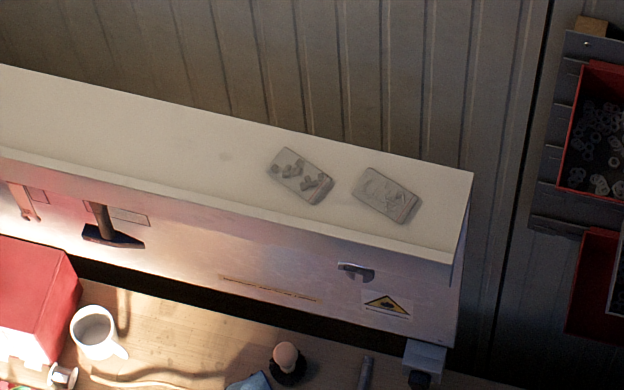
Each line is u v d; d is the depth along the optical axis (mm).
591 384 3487
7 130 2335
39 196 2816
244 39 2468
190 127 2329
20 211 2915
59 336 3123
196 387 3126
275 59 2501
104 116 2341
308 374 3131
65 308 3122
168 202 2286
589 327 2641
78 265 3706
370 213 2261
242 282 2936
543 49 2264
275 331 3172
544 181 2551
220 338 3169
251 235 2316
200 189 2285
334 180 2285
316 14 2337
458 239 2241
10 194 2847
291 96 2604
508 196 2726
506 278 3065
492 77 2365
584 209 2598
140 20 2508
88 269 3713
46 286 3006
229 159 2305
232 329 3176
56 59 2720
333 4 2297
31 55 2732
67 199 2791
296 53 2464
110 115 2341
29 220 2810
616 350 3259
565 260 2909
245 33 2450
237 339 3167
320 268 2761
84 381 3138
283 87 2582
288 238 2286
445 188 2275
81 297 3215
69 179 2310
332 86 2532
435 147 2630
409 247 2222
